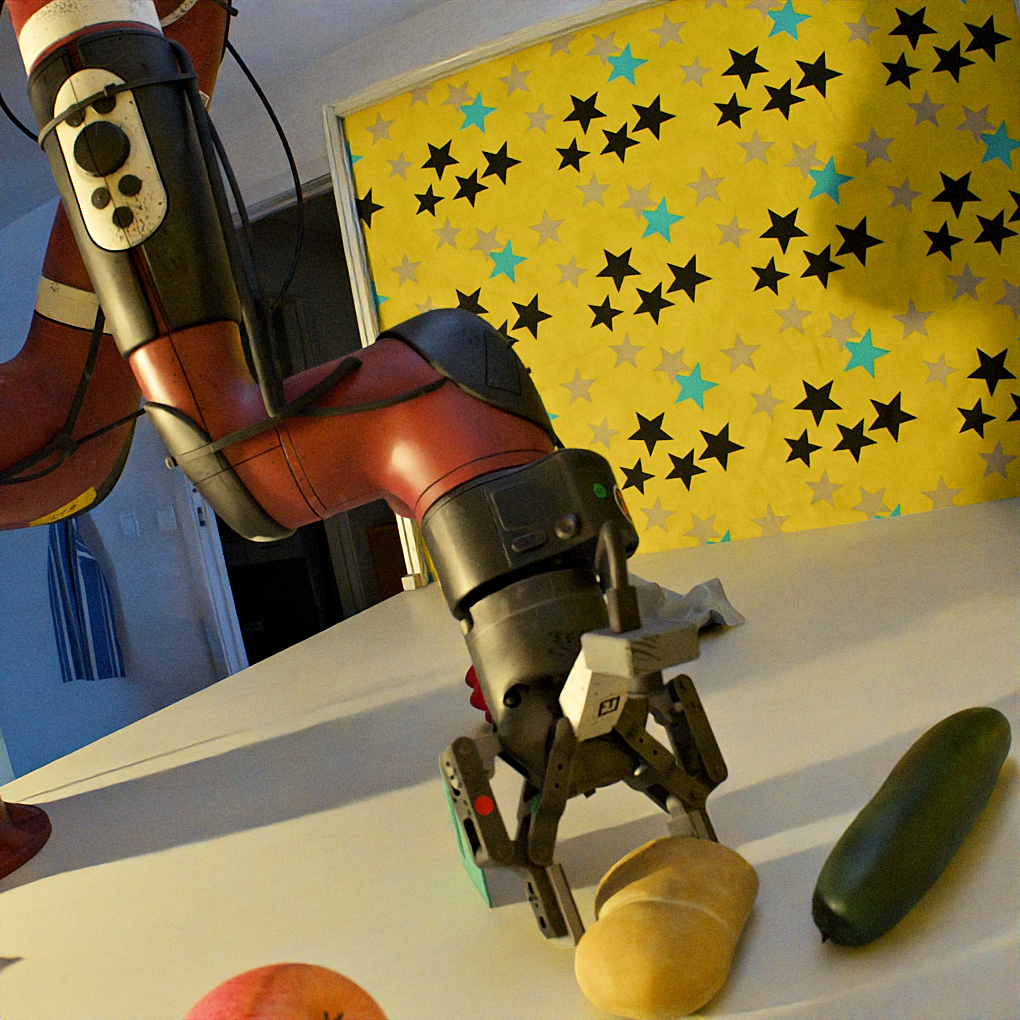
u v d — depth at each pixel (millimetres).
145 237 417
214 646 2779
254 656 5089
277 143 2435
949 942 297
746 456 1372
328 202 3738
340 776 646
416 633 1158
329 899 446
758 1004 293
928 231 1217
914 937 307
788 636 784
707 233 1344
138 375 442
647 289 1394
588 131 1390
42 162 2520
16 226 2946
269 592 5553
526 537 398
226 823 582
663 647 323
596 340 1437
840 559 1070
